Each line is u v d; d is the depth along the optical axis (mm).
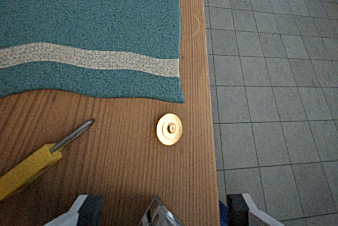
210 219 237
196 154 271
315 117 1236
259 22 1581
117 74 301
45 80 275
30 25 315
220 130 1074
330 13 1843
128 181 240
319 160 1100
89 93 277
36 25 317
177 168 257
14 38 298
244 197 120
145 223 210
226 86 1221
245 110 1164
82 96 279
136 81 300
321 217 957
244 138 1078
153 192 239
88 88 281
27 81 268
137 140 265
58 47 305
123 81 296
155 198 223
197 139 281
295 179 1022
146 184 242
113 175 240
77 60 300
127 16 363
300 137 1147
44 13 331
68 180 229
